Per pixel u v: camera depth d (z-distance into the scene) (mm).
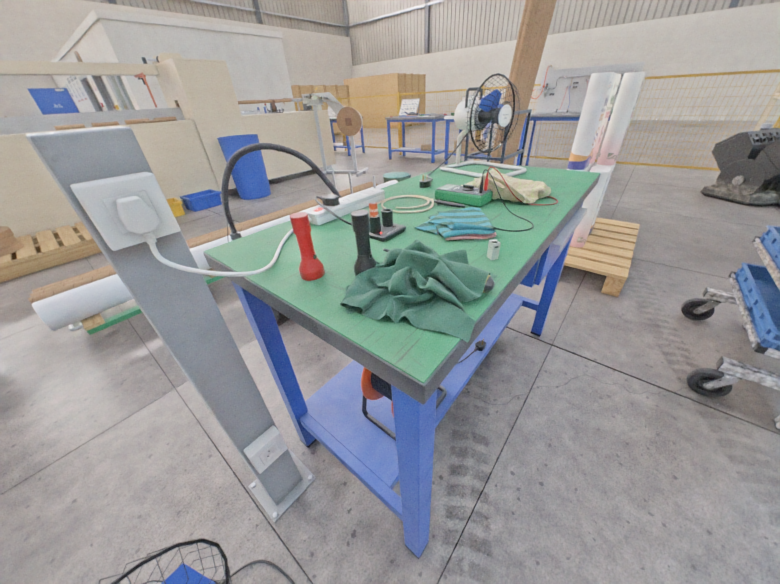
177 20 5702
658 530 803
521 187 873
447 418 1124
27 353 1552
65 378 1388
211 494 937
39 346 1596
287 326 1644
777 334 933
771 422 1041
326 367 1373
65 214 3010
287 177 5150
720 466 930
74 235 2704
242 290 662
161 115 3565
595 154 1963
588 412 1115
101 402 1261
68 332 1691
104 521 884
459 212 715
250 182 3883
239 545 822
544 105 4458
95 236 392
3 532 867
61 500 937
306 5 15699
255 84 7178
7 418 1210
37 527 876
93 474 1004
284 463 857
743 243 2228
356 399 1010
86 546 832
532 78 2968
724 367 1061
